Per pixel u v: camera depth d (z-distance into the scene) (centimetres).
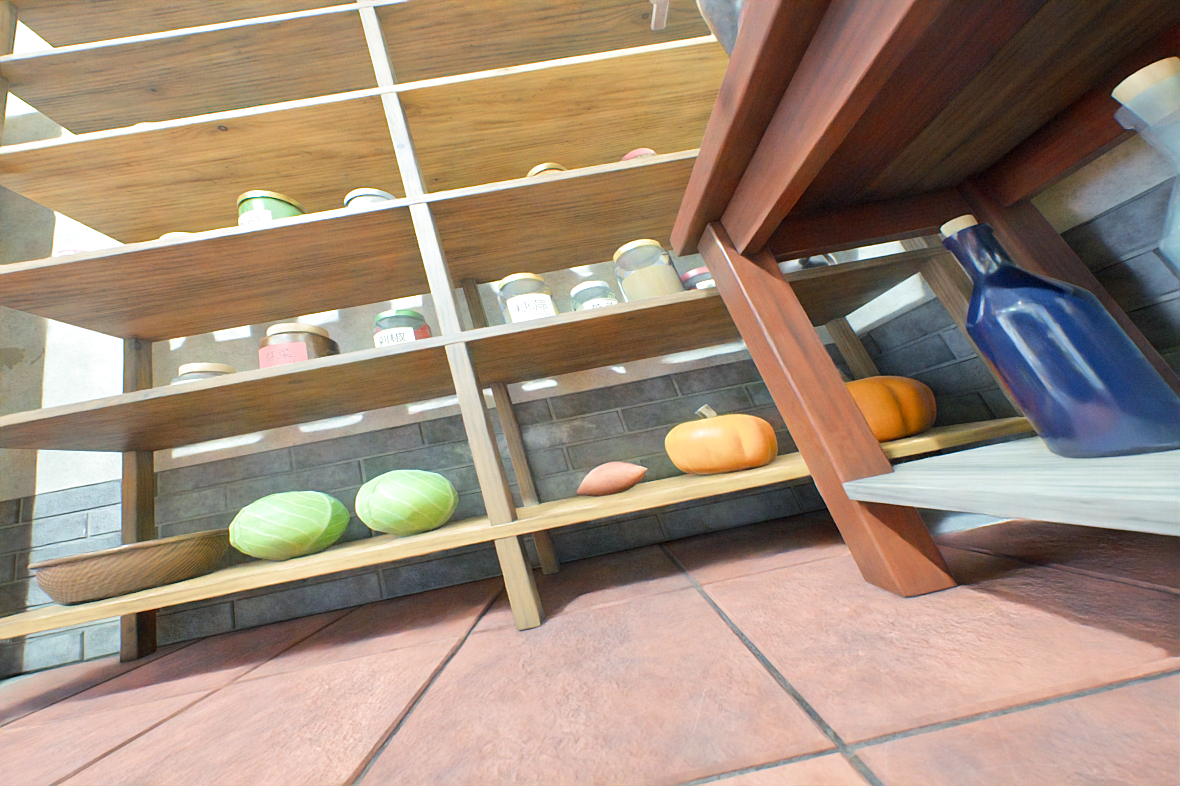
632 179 70.7
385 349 58.6
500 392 84.0
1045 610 30.4
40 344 97.6
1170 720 19.2
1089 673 23.2
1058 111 41.5
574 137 92.0
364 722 33.7
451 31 88.4
